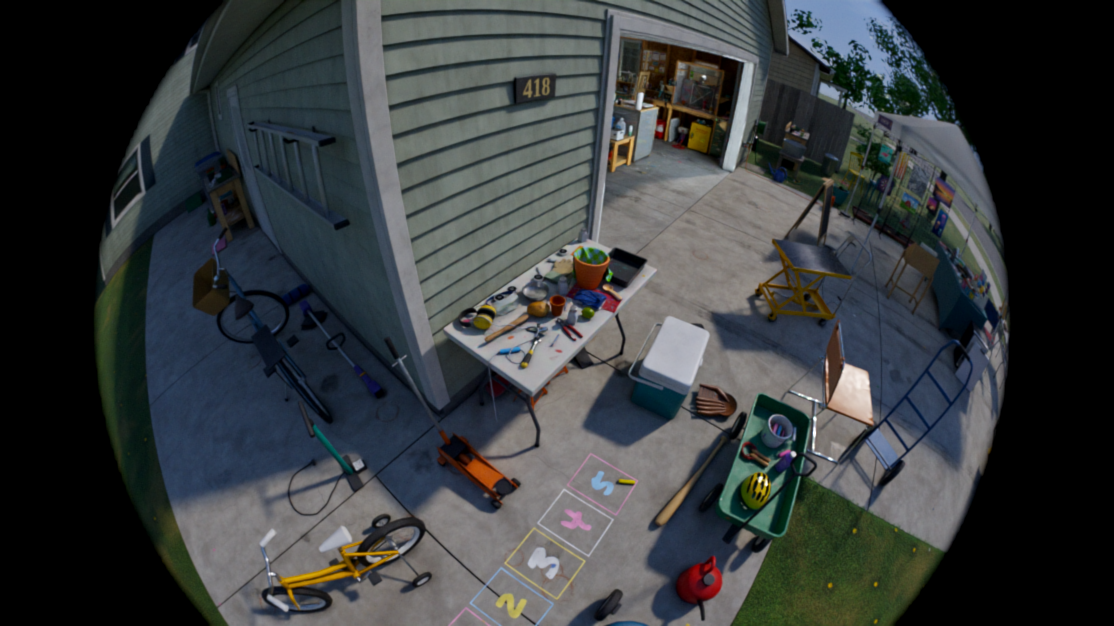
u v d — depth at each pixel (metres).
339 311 2.809
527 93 1.597
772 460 1.865
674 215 4.546
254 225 4.222
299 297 3.085
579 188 2.395
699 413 2.358
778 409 2.076
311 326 2.834
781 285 3.303
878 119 3.657
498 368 1.694
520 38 1.400
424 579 1.517
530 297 2.001
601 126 2.222
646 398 2.356
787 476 1.781
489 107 1.486
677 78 6.586
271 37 1.298
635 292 2.158
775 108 7.858
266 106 1.795
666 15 2.157
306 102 1.347
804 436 1.890
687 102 6.835
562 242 2.541
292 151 1.790
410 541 1.643
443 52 1.165
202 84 3.153
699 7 2.461
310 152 1.602
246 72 1.869
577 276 2.106
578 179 2.348
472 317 1.932
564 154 2.099
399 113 1.178
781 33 4.802
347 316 2.706
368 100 1.040
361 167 1.266
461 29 1.155
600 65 1.921
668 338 2.383
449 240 1.700
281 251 3.661
